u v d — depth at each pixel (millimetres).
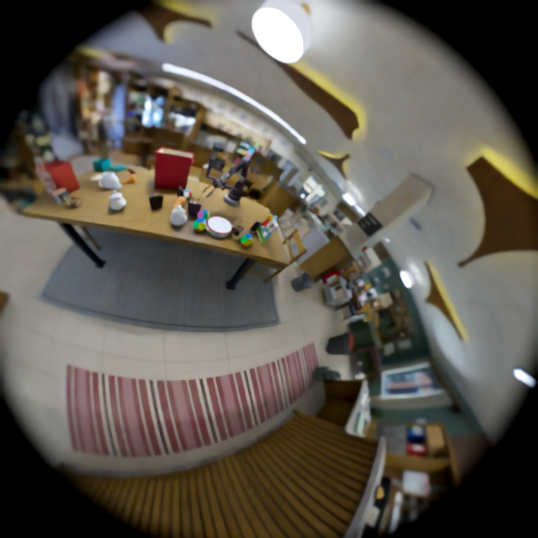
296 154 3055
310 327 1685
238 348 945
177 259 1028
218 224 576
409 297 2041
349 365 1731
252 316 1242
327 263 1700
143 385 257
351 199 2812
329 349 1504
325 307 2307
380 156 632
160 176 397
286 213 4420
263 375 876
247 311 1242
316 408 783
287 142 2578
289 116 1129
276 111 1101
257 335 1143
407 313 1967
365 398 481
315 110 619
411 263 1582
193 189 680
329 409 661
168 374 445
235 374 757
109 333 269
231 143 1419
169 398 317
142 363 358
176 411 271
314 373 1147
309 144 2088
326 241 1997
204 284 1106
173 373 476
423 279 1141
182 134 1043
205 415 362
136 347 393
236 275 1067
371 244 1236
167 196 485
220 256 1419
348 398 693
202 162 2473
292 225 3894
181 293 901
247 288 1413
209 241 536
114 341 275
